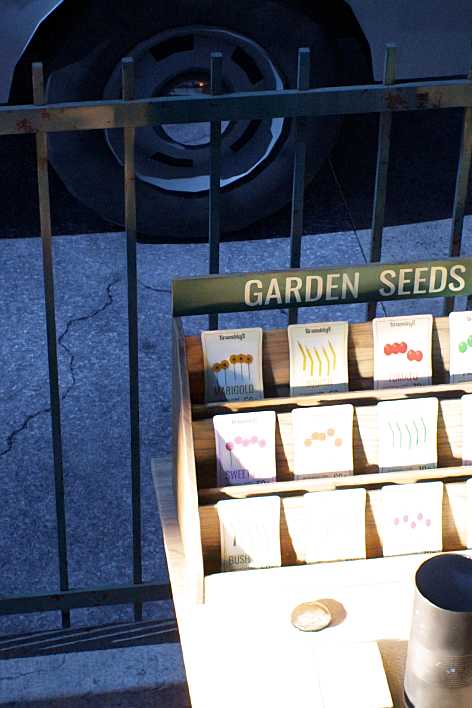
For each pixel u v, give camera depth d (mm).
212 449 2410
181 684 3159
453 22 4235
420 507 2426
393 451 2440
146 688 3152
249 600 2417
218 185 2662
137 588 3109
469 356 2459
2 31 4067
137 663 3182
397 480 2429
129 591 3110
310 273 2406
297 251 2752
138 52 4186
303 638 2363
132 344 2809
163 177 4386
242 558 2410
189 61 4210
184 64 4210
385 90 2602
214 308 2416
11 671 3163
